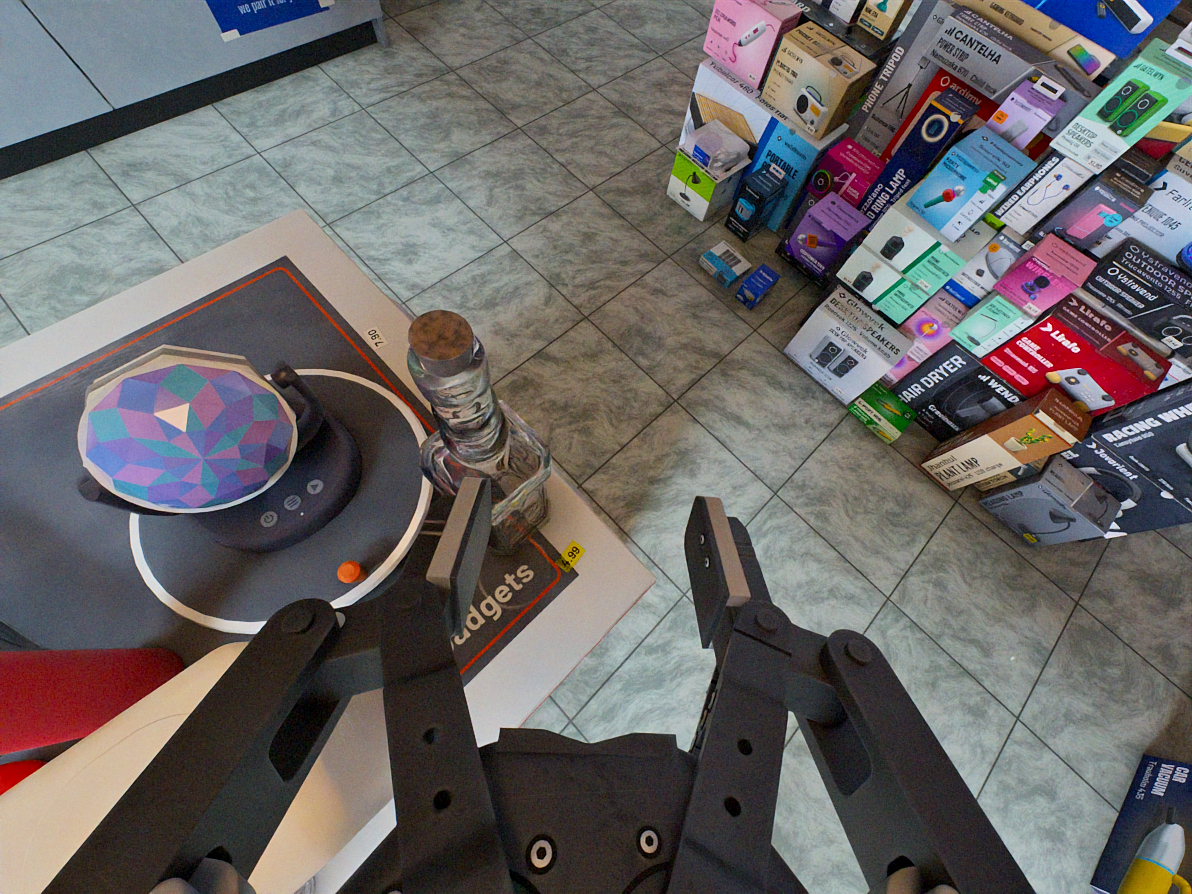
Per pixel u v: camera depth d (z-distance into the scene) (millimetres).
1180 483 965
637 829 72
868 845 89
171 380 275
